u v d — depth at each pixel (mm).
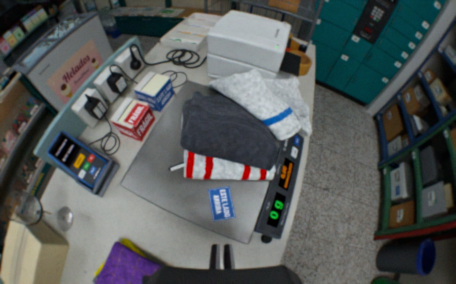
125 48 484
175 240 333
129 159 414
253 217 309
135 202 366
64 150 325
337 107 1716
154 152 363
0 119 709
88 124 419
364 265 961
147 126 441
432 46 693
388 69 1191
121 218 346
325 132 1550
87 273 272
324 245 1078
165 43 625
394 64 1111
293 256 1052
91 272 275
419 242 638
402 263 674
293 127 381
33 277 168
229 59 463
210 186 335
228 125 317
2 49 878
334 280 935
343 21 1102
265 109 359
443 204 510
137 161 352
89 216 339
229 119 329
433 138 962
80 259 285
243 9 1742
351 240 1078
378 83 1376
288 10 721
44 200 338
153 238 332
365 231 1102
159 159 356
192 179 340
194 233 343
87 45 1140
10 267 156
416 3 557
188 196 324
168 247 325
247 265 313
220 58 468
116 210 353
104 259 296
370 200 1230
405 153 1024
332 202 1237
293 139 412
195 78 550
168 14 1772
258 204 320
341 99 1782
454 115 520
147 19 1889
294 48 638
